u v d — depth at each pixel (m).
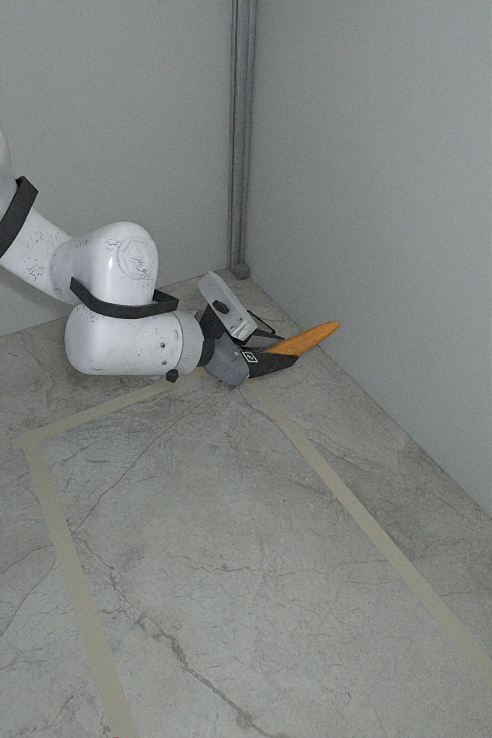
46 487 0.720
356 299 0.808
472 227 0.574
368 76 0.629
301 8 0.689
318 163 0.773
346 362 0.897
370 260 0.746
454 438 0.722
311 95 0.733
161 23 0.743
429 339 0.696
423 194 0.618
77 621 0.594
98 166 0.833
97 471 0.743
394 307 0.736
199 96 0.845
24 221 0.481
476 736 0.529
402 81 0.587
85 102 0.759
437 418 0.739
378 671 0.569
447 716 0.541
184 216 0.987
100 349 0.456
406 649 0.587
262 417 0.829
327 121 0.722
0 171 0.403
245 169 0.955
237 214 1.016
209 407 0.840
